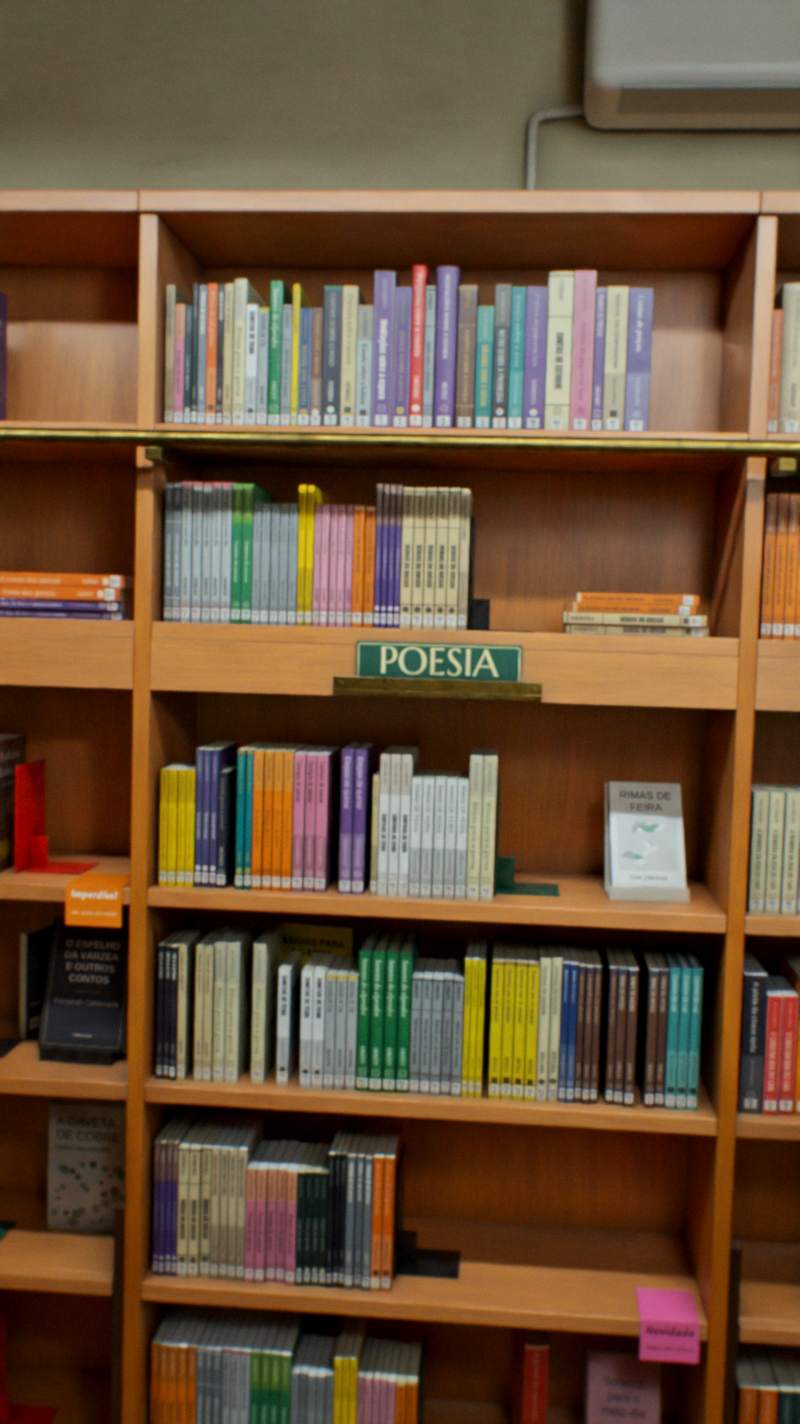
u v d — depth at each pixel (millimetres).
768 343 1811
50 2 2164
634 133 2098
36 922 2250
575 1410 2217
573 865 2166
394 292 1885
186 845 1958
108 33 2159
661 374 2106
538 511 2136
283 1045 1967
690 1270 2066
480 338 1878
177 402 1920
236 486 1919
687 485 2113
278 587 1925
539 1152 2201
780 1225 2174
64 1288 1988
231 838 1991
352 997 1952
